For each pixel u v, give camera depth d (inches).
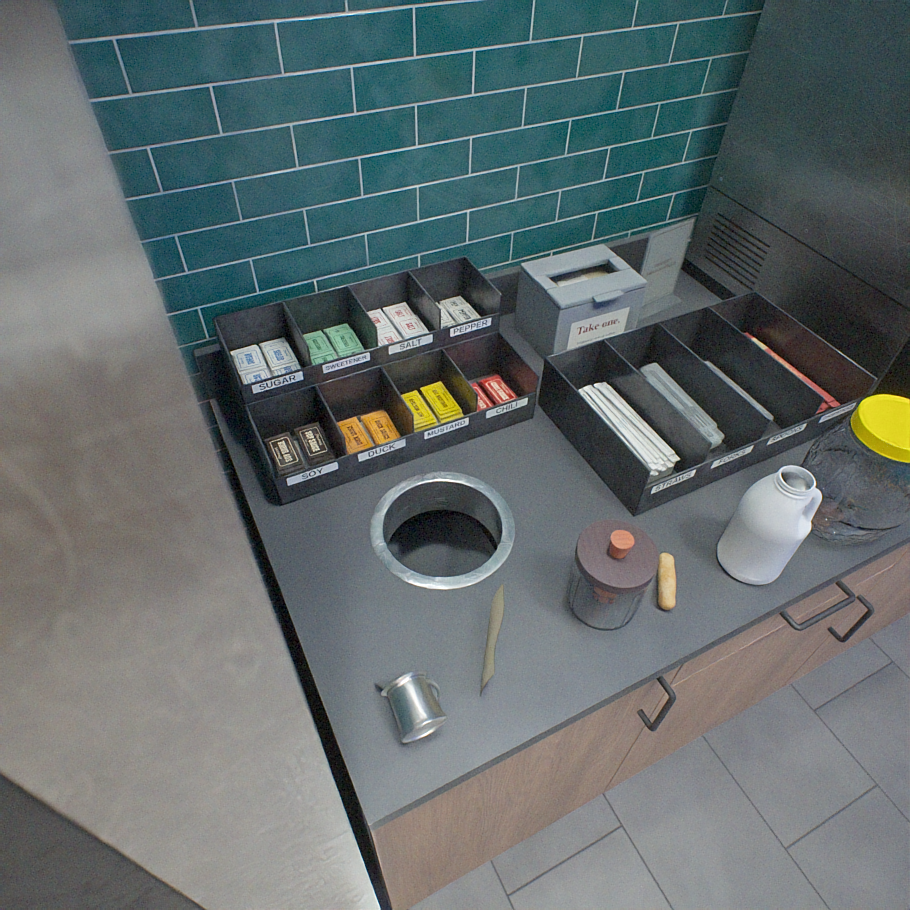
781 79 46.08
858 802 62.03
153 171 36.40
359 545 39.08
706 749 64.92
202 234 39.95
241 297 43.93
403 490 41.90
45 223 7.27
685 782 62.80
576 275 51.41
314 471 40.09
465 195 46.58
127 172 35.85
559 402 44.80
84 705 13.45
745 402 42.40
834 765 64.24
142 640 12.90
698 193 57.17
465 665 34.22
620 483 41.13
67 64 6.43
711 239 56.29
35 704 12.72
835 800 62.10
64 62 6.41
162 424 9.74
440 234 47.81
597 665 34.43
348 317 47.01
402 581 37.51
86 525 10.36
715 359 50.18
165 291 41.27
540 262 49.86
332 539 39.32
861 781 63.31
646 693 40.03
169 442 10.02
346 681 33.47
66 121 6.74
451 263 47.99
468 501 43.53
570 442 45.21
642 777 62.99
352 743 31.43
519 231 50.95
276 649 15.38
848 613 53.81
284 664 16.01
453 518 53.18
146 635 12.86
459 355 46.82
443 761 30.99
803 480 34.74
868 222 43.82
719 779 63.07
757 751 64.93
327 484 41.45
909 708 68.28
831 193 45.47
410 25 37.42
